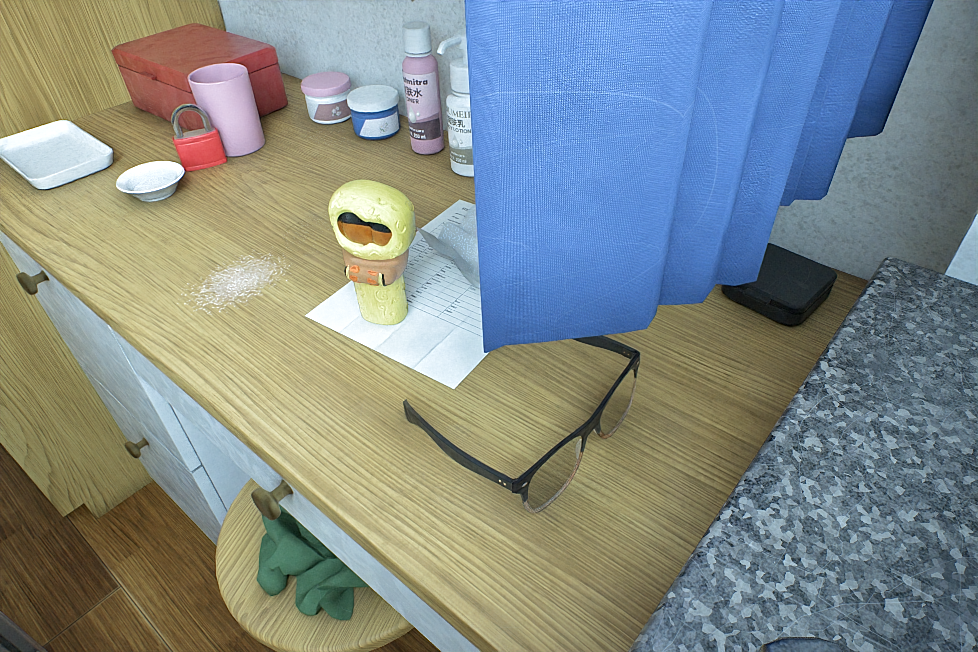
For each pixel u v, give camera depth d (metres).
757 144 0.245
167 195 0.752
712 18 0.201
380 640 0.692
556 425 0.480
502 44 0.178
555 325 0.252
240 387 0.518
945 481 0.249
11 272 0.997
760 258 0.281
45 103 0.940
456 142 0.742
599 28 0.182
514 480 0.391
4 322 1.018
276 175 0.785
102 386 1.028
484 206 0.208
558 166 0.207
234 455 0.633
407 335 0.559
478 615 0.375
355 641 0.688
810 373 0.296
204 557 1.233
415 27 0.723
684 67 0.197
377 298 0.547
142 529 1.283
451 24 0.773
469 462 0.407
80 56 0.950
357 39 0.898
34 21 0.891
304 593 0.722
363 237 0.503
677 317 0.567
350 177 0.776
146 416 0.884
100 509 1.299
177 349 0.555
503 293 0.235
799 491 0.247
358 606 0.716
